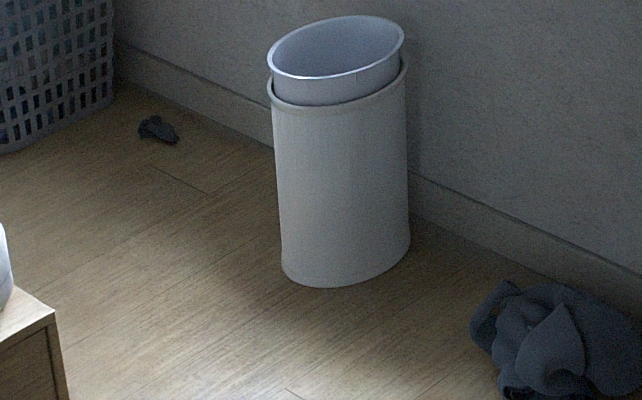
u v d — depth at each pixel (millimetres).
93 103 3743
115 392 2914
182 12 3638
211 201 3425
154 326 3072
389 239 3157
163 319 3089
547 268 3124
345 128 2972
